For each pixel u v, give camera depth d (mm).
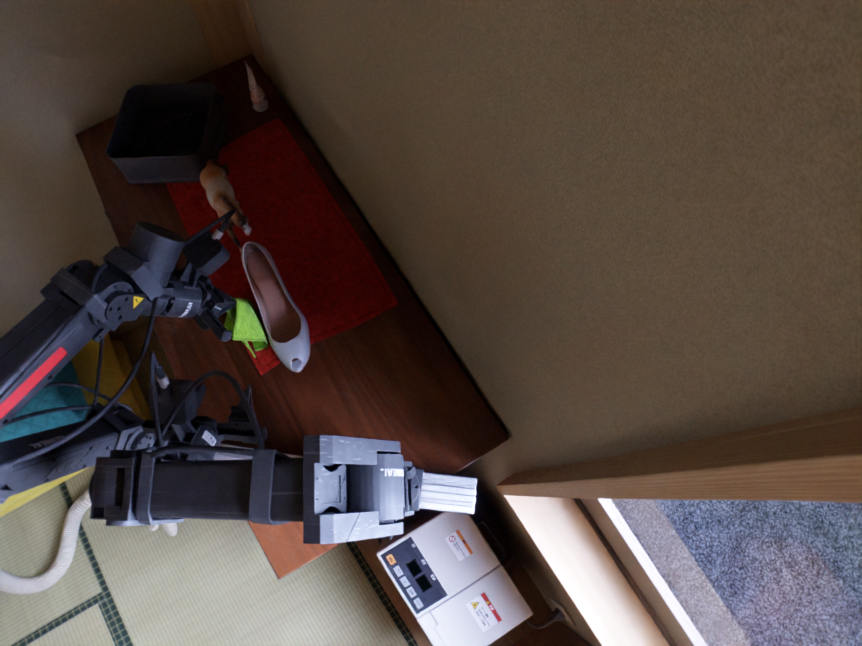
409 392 894
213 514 401
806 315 227
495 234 514
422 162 585
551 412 640
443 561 1282
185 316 664
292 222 987
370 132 696
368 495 425
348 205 1009
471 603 1250
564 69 292
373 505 423
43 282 1381
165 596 1581
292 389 886
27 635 1517
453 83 421
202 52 1069
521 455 893
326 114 857
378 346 918
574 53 277
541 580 1473
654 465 382
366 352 914
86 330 511
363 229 993
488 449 868
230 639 1550
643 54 235
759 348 267
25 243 1225
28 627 1524
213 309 677
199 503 406
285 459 400
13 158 1015
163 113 1049
